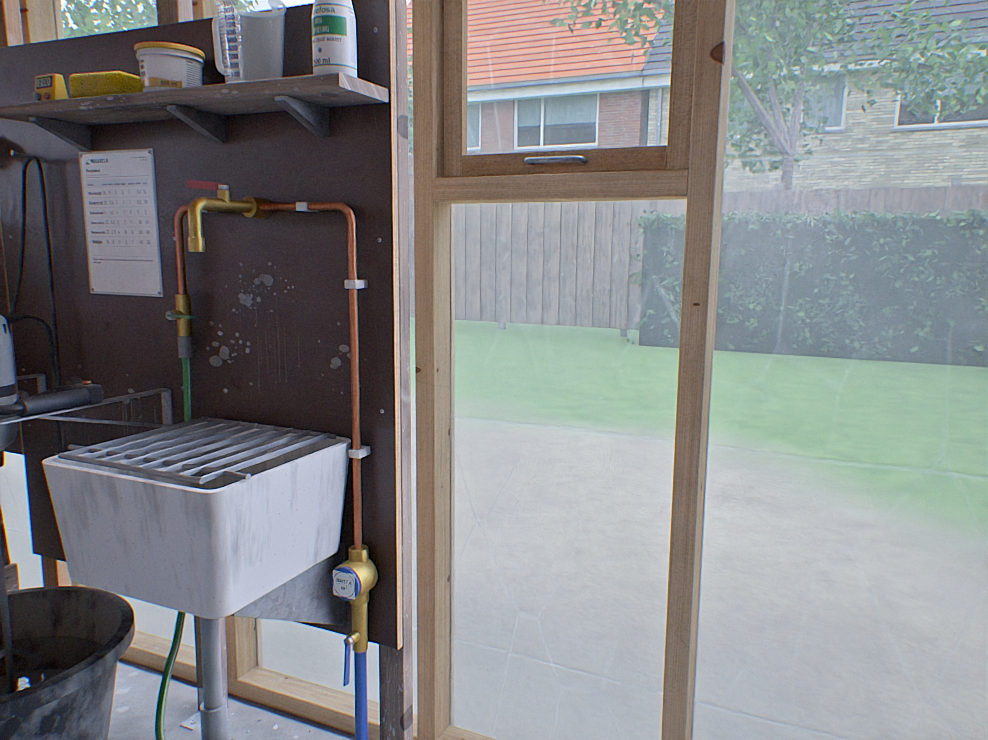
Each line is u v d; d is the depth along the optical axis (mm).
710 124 1186
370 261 1374
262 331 1505
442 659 1596
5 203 1775
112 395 1717
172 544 1175
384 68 1306
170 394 1634
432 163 1402
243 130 1453
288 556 1304
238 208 1383
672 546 1311
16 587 1889
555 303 10193
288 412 1507
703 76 1181
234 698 1817
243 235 1491
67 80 1632
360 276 1388
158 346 1634
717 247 1268
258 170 1452
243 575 1205
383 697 1532
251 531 1204
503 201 1384
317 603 1427
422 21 1369
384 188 1340
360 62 1324
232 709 1775
